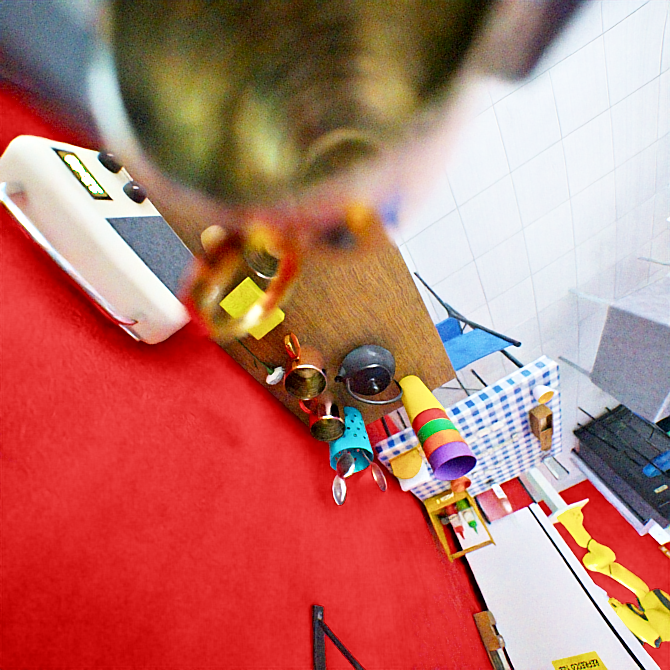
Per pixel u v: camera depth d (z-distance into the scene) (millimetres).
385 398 573
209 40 58
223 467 322
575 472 2893
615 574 1217
